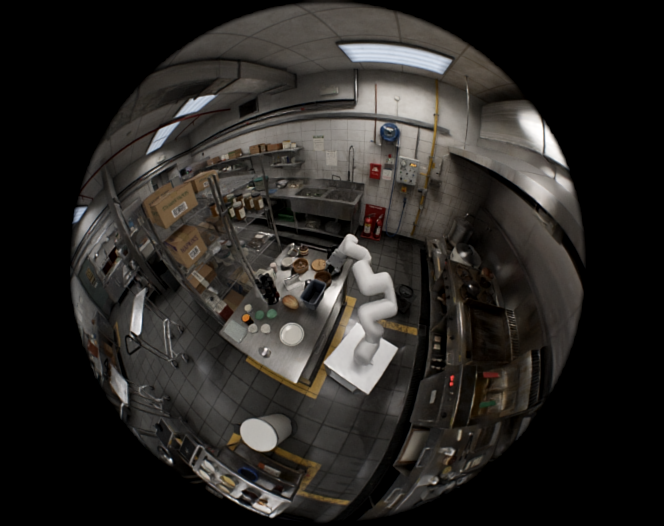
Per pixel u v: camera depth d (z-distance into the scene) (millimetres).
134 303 978
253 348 991
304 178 3057
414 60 537
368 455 759
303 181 3115
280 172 3161
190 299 2155
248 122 2372
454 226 2142
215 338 1730
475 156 879
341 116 1971
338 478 534
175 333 1655
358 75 1306
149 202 680
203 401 1056
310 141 2475
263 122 2379
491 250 1501
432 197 2322
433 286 1935
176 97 404
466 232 1954
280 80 1191
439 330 1493
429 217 2588
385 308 623
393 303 626
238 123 2425
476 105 783
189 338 1654
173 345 1502
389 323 1915
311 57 843
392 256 2801
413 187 2374
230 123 2495
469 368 684
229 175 3686
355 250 836
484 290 1178
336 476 560
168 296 2151
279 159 2939
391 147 2071
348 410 1198
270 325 1131
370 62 913
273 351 986
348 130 2122
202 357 1496
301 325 1137
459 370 724
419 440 686
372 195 2809
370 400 1260
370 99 1595
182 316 1897
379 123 1856
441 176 2004
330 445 895
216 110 1888
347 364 964
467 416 417
